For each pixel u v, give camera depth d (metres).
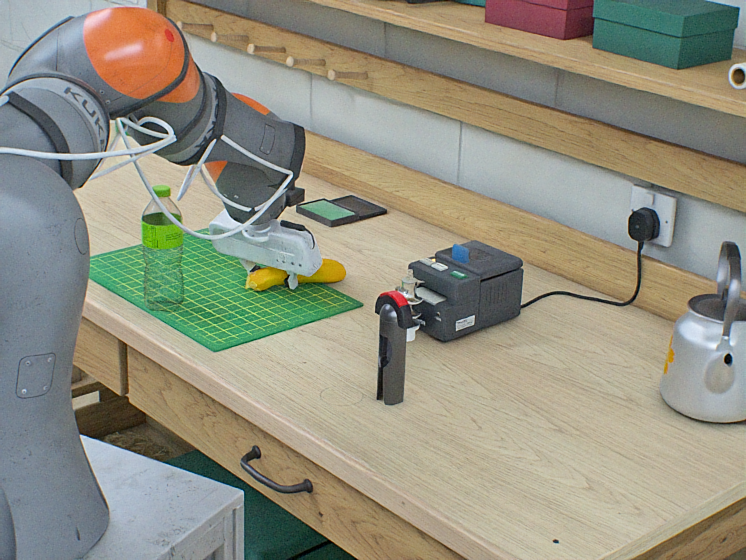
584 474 1.787
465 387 2.008
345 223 2.630
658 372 2.076
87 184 2.799
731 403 1.900
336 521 1.894
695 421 1.934
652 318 2.264
